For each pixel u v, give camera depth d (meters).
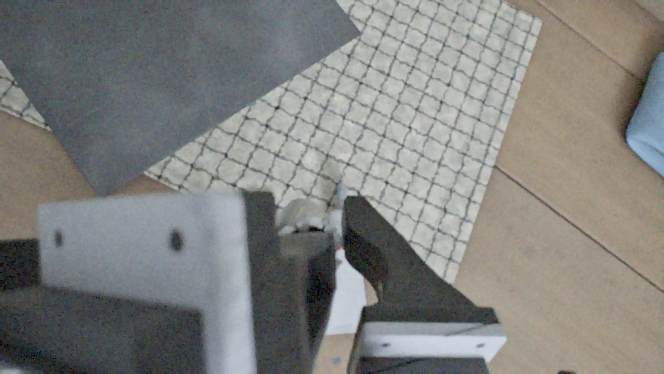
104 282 0.053
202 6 0.324
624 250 0.353
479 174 0.338
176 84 0.307
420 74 0.348
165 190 0.298
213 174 0.301
